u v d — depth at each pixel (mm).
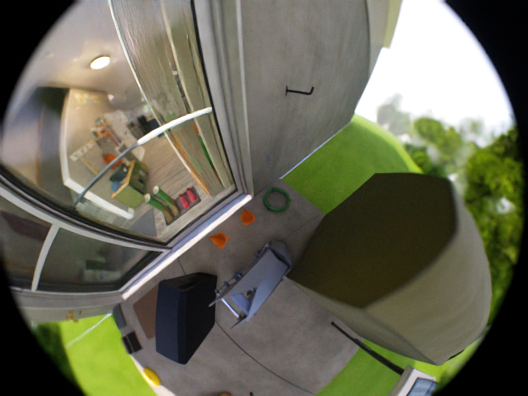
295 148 1145
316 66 402
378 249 161
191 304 318
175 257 762
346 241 324
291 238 912
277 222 1009
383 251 141
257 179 986
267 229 970
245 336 404
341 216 546
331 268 285
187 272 697
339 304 146
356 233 295
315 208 1090
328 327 389
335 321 409
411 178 138
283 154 1028
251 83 323
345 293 151
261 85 357
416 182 115
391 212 179
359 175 1549
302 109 701
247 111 429
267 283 363
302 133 1010
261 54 227
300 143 1152
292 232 945
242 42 158
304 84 495
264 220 1024
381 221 204
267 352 307
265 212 1075
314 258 466
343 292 158
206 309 422
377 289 90
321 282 263
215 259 795
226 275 719
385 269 105
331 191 1316
